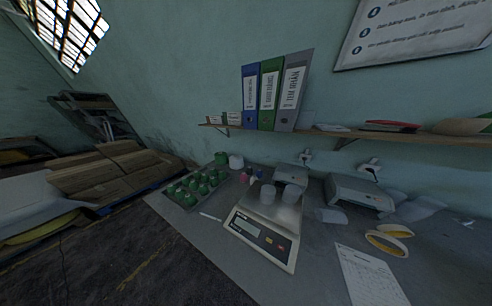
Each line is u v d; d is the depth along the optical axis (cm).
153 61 91.8
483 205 46.5
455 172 45.0
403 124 36.1
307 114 59.0
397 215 50.3
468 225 45.4
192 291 66.7
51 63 246.2
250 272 33.3
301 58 29.4
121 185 124.4
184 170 193.0
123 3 74.9
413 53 34.4
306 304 27.6
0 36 205.3
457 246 38.7
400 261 35.1
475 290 29.3
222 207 56.0
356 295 28.7
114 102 191.8
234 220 44.7
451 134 32.8
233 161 86.1
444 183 48.4
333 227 45.6
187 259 81.2
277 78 34.5
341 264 34.5
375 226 45.8
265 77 35.9
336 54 42.7
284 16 43.7
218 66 67.7
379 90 42.6
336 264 34.7
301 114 60.5
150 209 123.8
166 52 80.4
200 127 111.9
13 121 233.9
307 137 65.9
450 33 30.2
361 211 46.0
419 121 42.1
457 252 37.1
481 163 40.7
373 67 40.3
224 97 78.1
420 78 36.9
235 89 70.8
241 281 31.5
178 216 51.5
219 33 57.6
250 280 31.7
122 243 91.9
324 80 48.4
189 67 78.2
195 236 43.1
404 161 50.8
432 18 30.2
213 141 114.7
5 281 71.9
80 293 66.6
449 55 32.5
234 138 96.9
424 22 31.0
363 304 27.4
